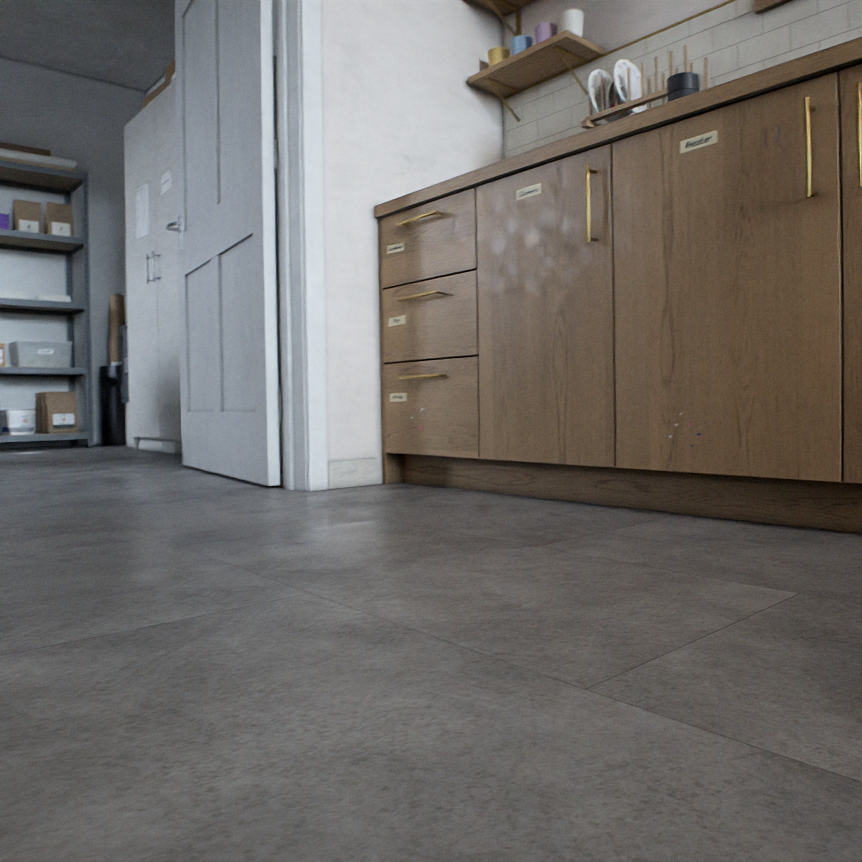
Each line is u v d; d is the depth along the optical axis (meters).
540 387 1.864
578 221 1.755
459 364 2.089
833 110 1.306
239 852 0.416
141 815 0.454
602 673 0.689
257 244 2.310
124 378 4.886
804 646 0.748
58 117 5.121
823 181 1.326
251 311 2.415
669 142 1.562
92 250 5.298
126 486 2.403
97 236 5.319
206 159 2.809
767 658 0.717
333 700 0.636
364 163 2.324
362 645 0.783
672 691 0.642
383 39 2.365
